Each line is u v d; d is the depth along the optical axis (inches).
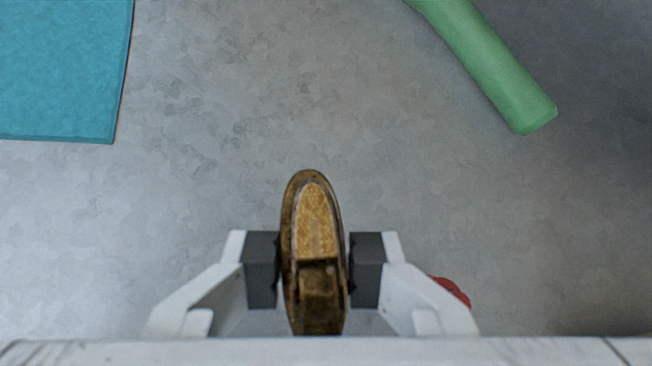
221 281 3.82
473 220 10.01
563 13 11.57
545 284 9.82
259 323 9.06
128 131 9.75
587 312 9.76
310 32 10.75
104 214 9.28
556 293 9.80
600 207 10.38
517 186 10.31
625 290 9.96
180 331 3.26
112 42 10.15
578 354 2.84
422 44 10.97
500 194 10.22
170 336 3.21
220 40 10.48
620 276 10.03
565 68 11.19
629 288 9.98
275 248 4.33
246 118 10.08
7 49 9.88
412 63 10.82
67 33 10.10
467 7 9.92
